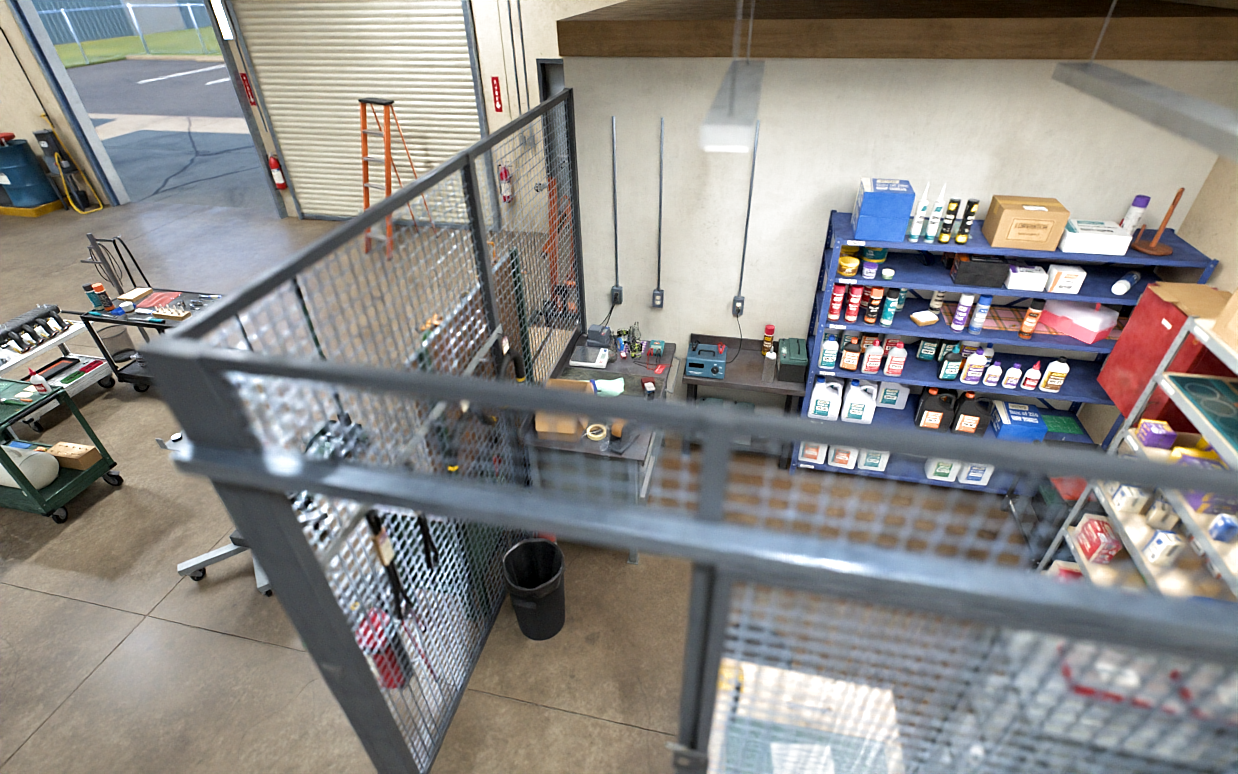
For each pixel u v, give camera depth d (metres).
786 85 3.327
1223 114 1.556
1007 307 3.694
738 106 1.767
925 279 3.366
